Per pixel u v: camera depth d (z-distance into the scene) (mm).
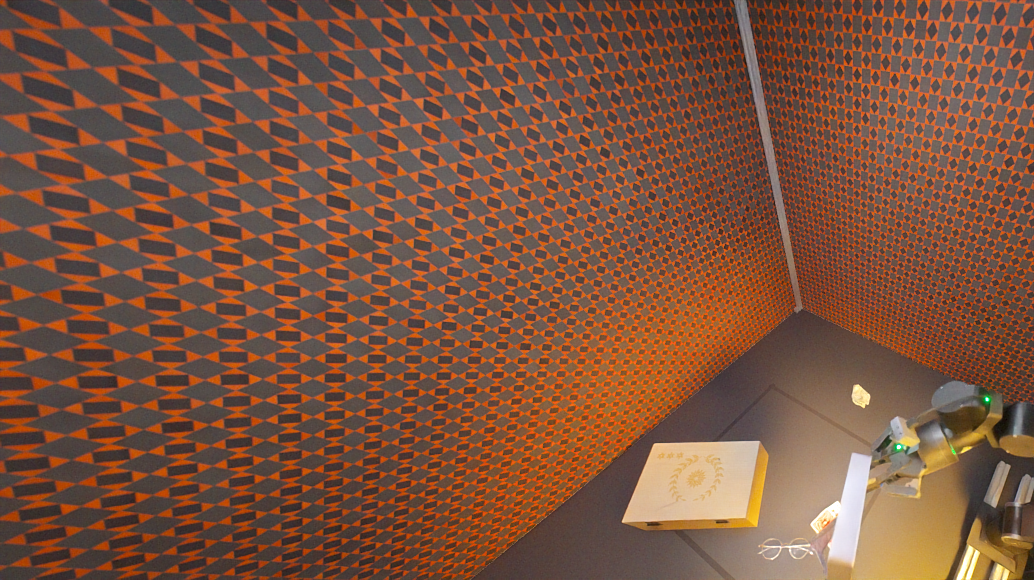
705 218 828
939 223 771
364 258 435
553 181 558
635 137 628
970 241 759
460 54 428
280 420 436
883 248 914
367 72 381
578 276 651
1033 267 720
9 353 300
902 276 947
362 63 376
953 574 763
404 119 415
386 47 384
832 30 621
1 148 268
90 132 289
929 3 522
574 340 698
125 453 362
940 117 621
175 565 419
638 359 847
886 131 693
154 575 410
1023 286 763
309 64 353
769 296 1179
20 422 315
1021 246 703
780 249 1117
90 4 271
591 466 871
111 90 289
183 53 304
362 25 367
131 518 381
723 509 747
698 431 989
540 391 686
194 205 336
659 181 699
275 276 389
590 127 567
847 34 612
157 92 303
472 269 524
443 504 632
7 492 323
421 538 626
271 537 474
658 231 744
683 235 799
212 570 444
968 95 575
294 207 380
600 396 804
